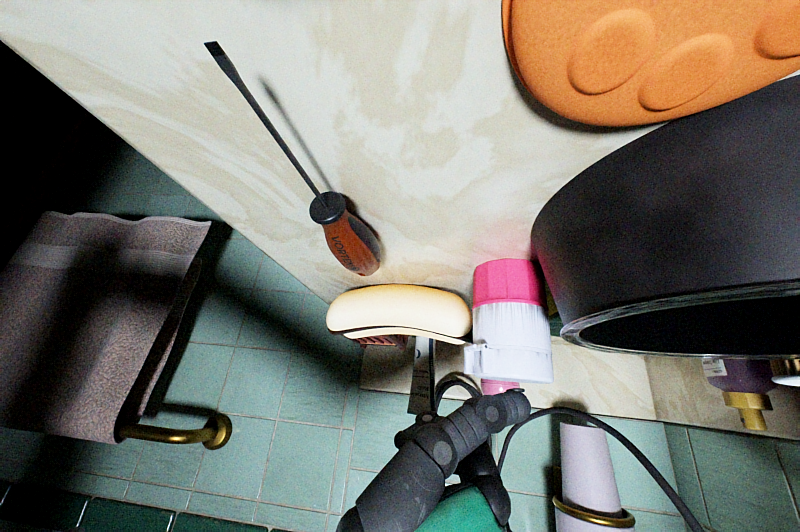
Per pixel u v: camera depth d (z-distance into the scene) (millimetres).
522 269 198
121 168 760
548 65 75
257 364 528
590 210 117
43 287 529
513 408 198
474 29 78
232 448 479
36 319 494
